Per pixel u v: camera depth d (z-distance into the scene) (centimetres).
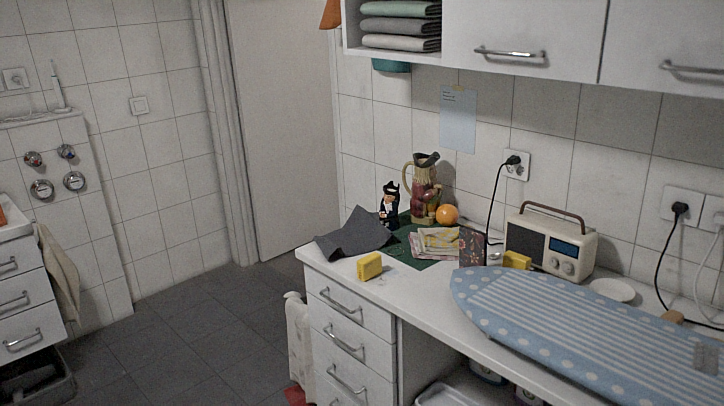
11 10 229.3
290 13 304.1
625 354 106.7
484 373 164.2
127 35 263.9
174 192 303.9
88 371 252.5
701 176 123.3
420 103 181.2
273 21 298.1
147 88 277.6
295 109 324.8
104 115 266.8
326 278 161.5
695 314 127.8
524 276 134.8
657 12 91.2
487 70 120.0
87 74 256.4
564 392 106.4
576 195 148.4
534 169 155.9
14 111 240.2
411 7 136.7
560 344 110.4
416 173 174.1
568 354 107.6
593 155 141.2
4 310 207.7
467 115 167.9
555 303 123.7
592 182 143.7
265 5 292.0
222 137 301.2
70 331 272.9
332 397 183.0
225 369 249.7
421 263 155.3
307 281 170.9
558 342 111.0
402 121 190.2
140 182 288.8
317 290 167.9
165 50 278.6
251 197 324.6
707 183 122.8
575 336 112.5
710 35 86.6
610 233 144.4
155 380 244.8
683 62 90.6
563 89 141.7
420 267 153.2
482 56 119.8
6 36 230.6
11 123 231.4
